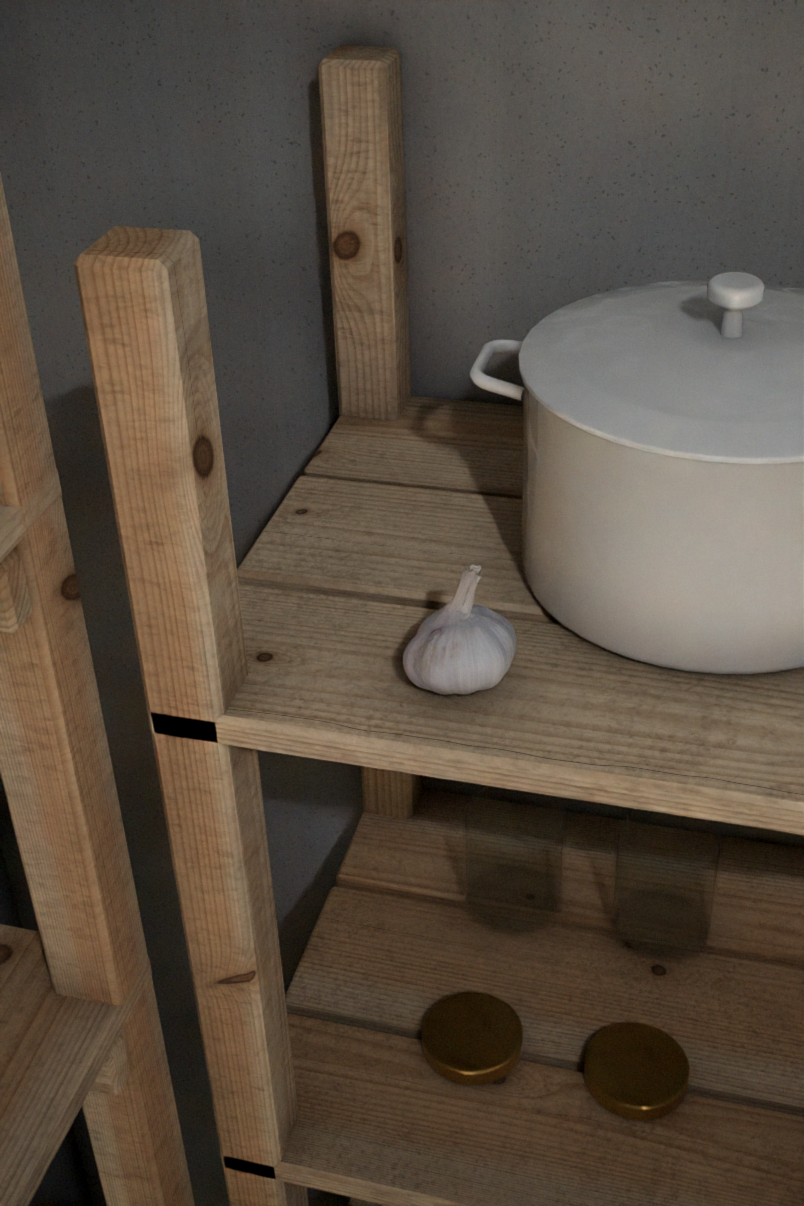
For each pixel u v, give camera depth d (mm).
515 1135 985
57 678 710
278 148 998
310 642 811
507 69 927
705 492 706
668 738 730
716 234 949
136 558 711
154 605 725
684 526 720
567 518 767
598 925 1146
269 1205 1002
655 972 1100
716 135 914
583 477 743
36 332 1136
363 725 747
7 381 629
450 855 1213
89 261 628
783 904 1154
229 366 1106
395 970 1110
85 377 1147
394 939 1137
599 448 725
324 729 745
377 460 987
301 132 987
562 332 806
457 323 1034
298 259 1040
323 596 849
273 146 998
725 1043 1043
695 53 891
